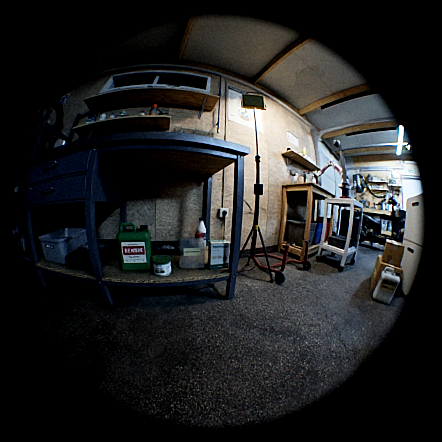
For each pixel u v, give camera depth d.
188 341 0.370
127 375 0.127
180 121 0.949
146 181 0.947
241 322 0.494
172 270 0.646
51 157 0.212
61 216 0.624
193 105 0.921
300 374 0.139
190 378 0.191
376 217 1.416
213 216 1.195
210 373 0.220
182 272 0.637
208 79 0.917
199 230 0.995
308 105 1.257
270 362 0.242
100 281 0.419
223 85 0.999
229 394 0.128
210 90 0.967
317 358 0.174
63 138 0.405
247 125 1.187
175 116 0.921
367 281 0.478
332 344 0.200
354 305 0.344
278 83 1.023
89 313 0.320
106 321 0.334
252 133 1.224
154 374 0.176
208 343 0.368
